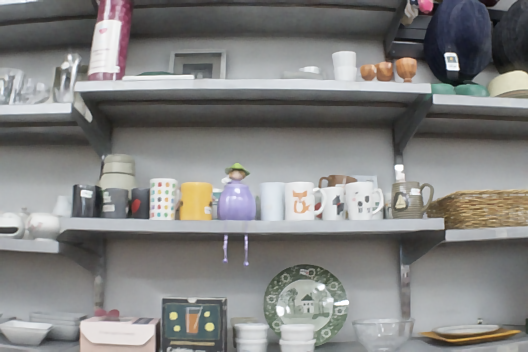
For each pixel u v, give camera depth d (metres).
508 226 1.207
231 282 1.468
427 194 1.559
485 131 1.569
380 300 1.466
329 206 1.278
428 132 1.589
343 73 1.392
